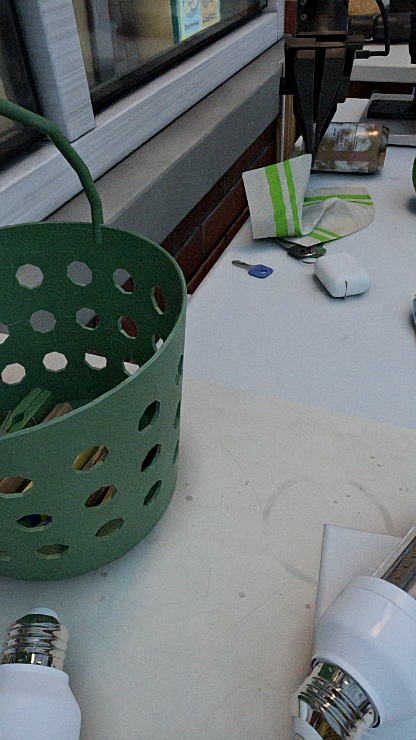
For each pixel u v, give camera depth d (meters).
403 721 0.218
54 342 0.341
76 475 0.210
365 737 0.215
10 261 0.307
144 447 0.233
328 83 0.567
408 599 0.208
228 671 0.237
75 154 0.258
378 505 0.295
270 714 0.223
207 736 0.219
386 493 0.300
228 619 0.253
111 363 0.345
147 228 0.694
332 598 0.258
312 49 0.546
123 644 0.248
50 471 0.201
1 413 0.346
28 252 0.306
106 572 0.275
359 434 0.333
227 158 0.905
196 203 0.824
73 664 0.243
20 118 0.221
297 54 0.545
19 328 0.329
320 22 0.566
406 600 0.208
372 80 1.047
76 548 0.251
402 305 0.531
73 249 0.305
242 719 0.223
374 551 0.274
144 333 0.314
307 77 0.564
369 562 0.270
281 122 1.130
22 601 0.266
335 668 0.200
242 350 0.494
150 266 0.282
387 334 0.499
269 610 0.255
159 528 0.292
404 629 0.200
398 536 0.280
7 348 0.332
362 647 0.197
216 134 0.839
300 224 0.621
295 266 0.597
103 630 0.253
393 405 0.431
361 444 0.327
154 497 0.274
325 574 0.267
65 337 0.339
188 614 0.256
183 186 0.768
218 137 0.849
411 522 0.286
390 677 0.192
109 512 0.243
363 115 0.908
